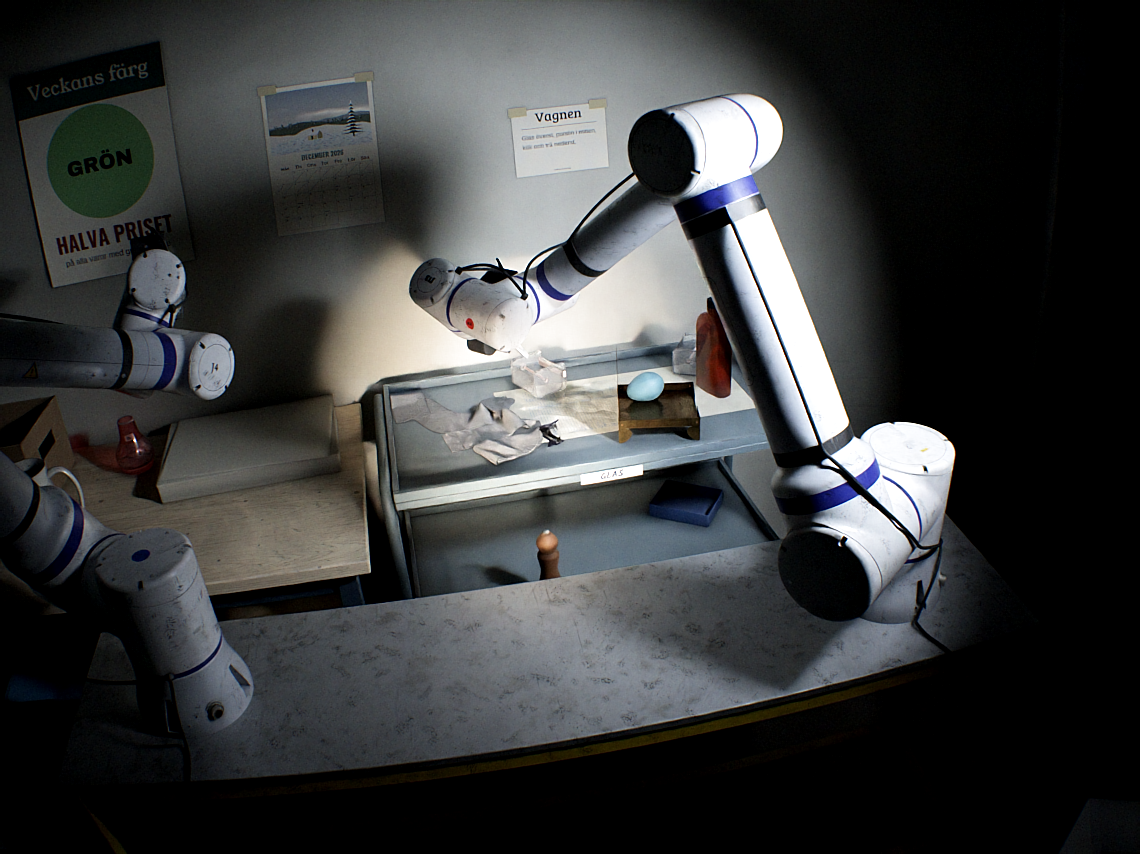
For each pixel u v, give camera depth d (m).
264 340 2.029
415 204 1.966
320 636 1.478
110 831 1.246
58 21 1.596
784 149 2.078
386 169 1.917
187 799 1.157
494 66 1.863
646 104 1.967
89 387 1.135
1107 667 2.231
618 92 1.942
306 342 2.054
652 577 1.572
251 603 1.616
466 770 1.250
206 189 1.846
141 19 1.645
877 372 2.420
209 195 1.853
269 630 1.494
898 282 2.307
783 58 1.974
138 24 1.648
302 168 1.873
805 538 1.219
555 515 2.206
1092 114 4.207
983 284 2.368
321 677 1.387
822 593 1.233
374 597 2.311
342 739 1.265
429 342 2.118
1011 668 1.398
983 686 2.261
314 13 1.729
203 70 1.729
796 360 1.179
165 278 1.350
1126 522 2.828
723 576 1.559
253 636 1.480
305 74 1.785
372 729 1.283
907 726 2.178
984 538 2.822
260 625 1.506
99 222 1.810
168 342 1.247
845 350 2.366
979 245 2.308
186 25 1.676
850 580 1.190
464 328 1.634
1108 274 4.633
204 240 1.895
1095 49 4.082
